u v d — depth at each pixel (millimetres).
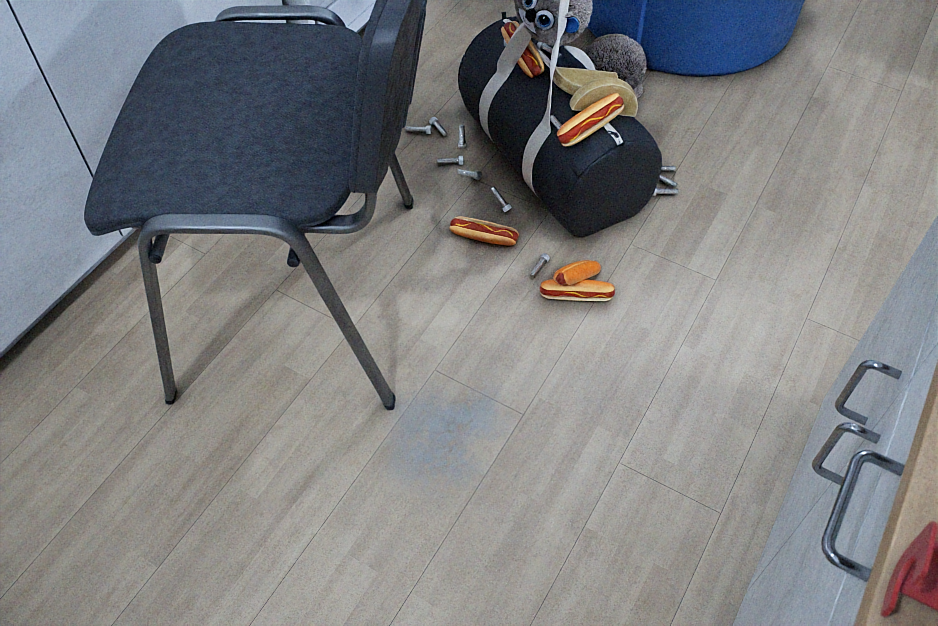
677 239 1820
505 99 1812
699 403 1581
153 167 1300
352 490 1490
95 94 1546
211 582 1395
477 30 2267
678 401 1585
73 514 1468
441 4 2340
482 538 1434
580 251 1804
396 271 1780
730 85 2119
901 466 651
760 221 1847
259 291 1755
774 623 905
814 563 841
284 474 1510
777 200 1884
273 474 1510
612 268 1776
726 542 1421
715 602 1362
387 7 992
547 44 1838
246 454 1534
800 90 2105
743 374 1617
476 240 1827
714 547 1417
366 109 1048
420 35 1196
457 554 1418
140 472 1515
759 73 2146
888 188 1902
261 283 1767
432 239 1831
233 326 1703
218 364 1650
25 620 1359
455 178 1938
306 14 1492
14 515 1468
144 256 1247
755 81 2127
